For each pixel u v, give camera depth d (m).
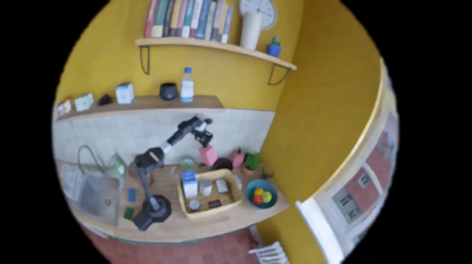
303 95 0.714
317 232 0.503
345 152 0.452
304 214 0.636
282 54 0.710
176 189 0.796
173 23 0.328
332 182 0.616
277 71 0.782
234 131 0.977
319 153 0.618
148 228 0.512
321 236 0.470
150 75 0.562
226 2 0.433
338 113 0.491
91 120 0.520
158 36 0.339
